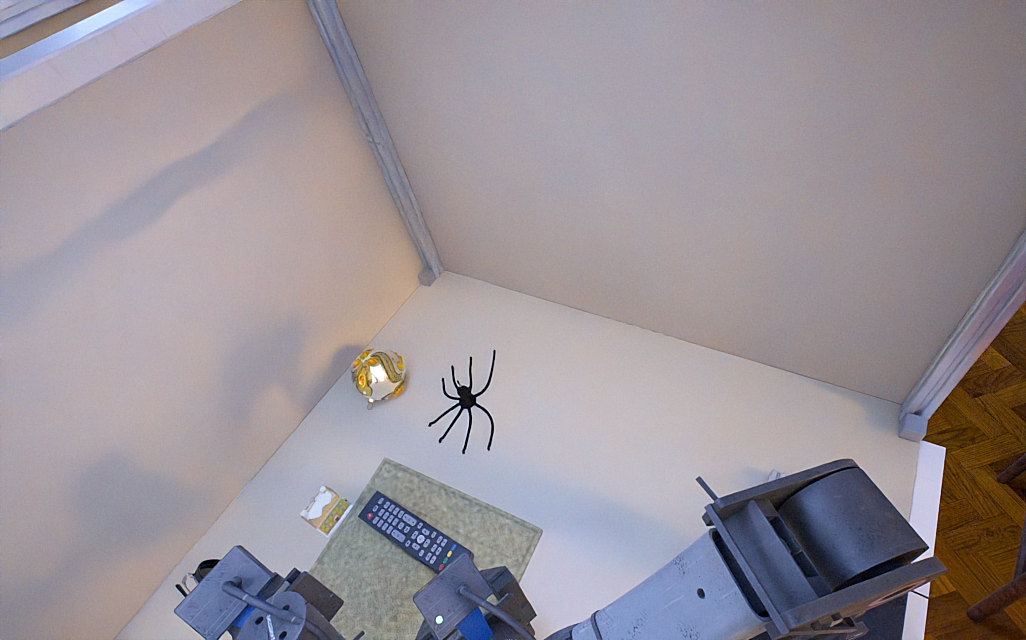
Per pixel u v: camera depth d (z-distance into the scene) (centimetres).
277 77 78.2
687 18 55.7
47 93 22.1
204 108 70.8
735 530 34.4
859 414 80.1
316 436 98.9
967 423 154.1
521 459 87.0
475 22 69.5
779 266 72.8
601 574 73.0
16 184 56.8
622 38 60.8
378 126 94.3
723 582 33.0
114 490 75.0
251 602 41.6
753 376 88.0
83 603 75.8
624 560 73.6
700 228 75.1
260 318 87.5
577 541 76.6
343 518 86.3
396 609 75.3
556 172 81.6
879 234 62.0
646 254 84.5
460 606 50.0
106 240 65.4
